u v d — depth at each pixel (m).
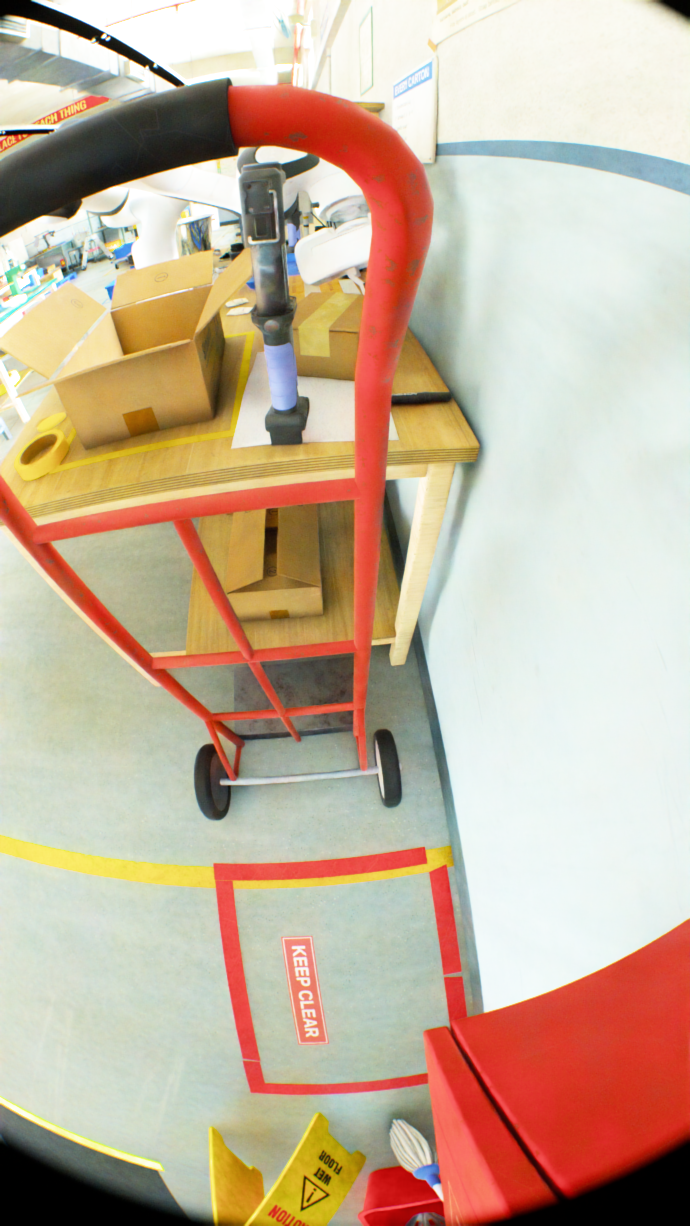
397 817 0.953
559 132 0.174
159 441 0.540
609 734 0.315
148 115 0.051
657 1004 0.081
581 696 0.366
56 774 0.979
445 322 0.600
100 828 0.903
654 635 0.257
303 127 0.067
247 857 0.892
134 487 0.502
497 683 0.597
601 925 0.269
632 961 0.140
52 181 0.058
